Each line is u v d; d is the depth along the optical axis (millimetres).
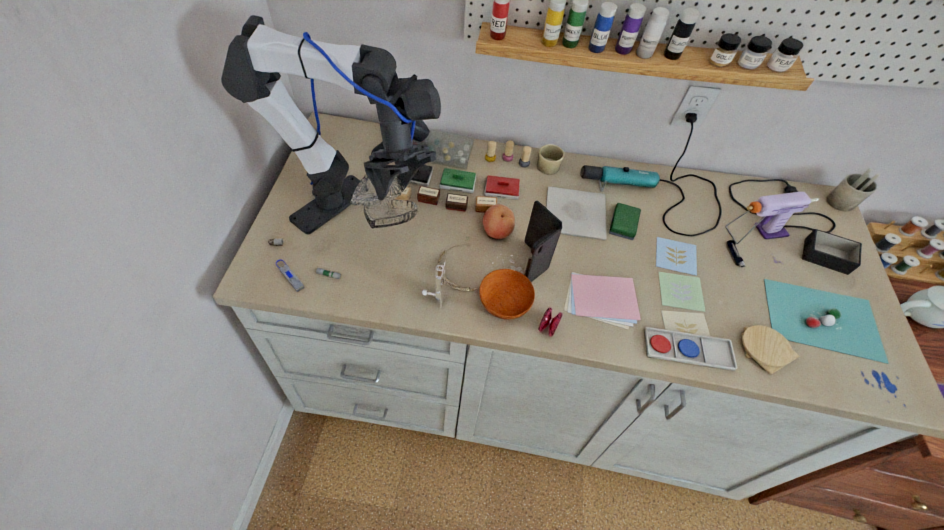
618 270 1206
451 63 1293
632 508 1746
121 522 1063
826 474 1463
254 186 1315
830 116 1268
